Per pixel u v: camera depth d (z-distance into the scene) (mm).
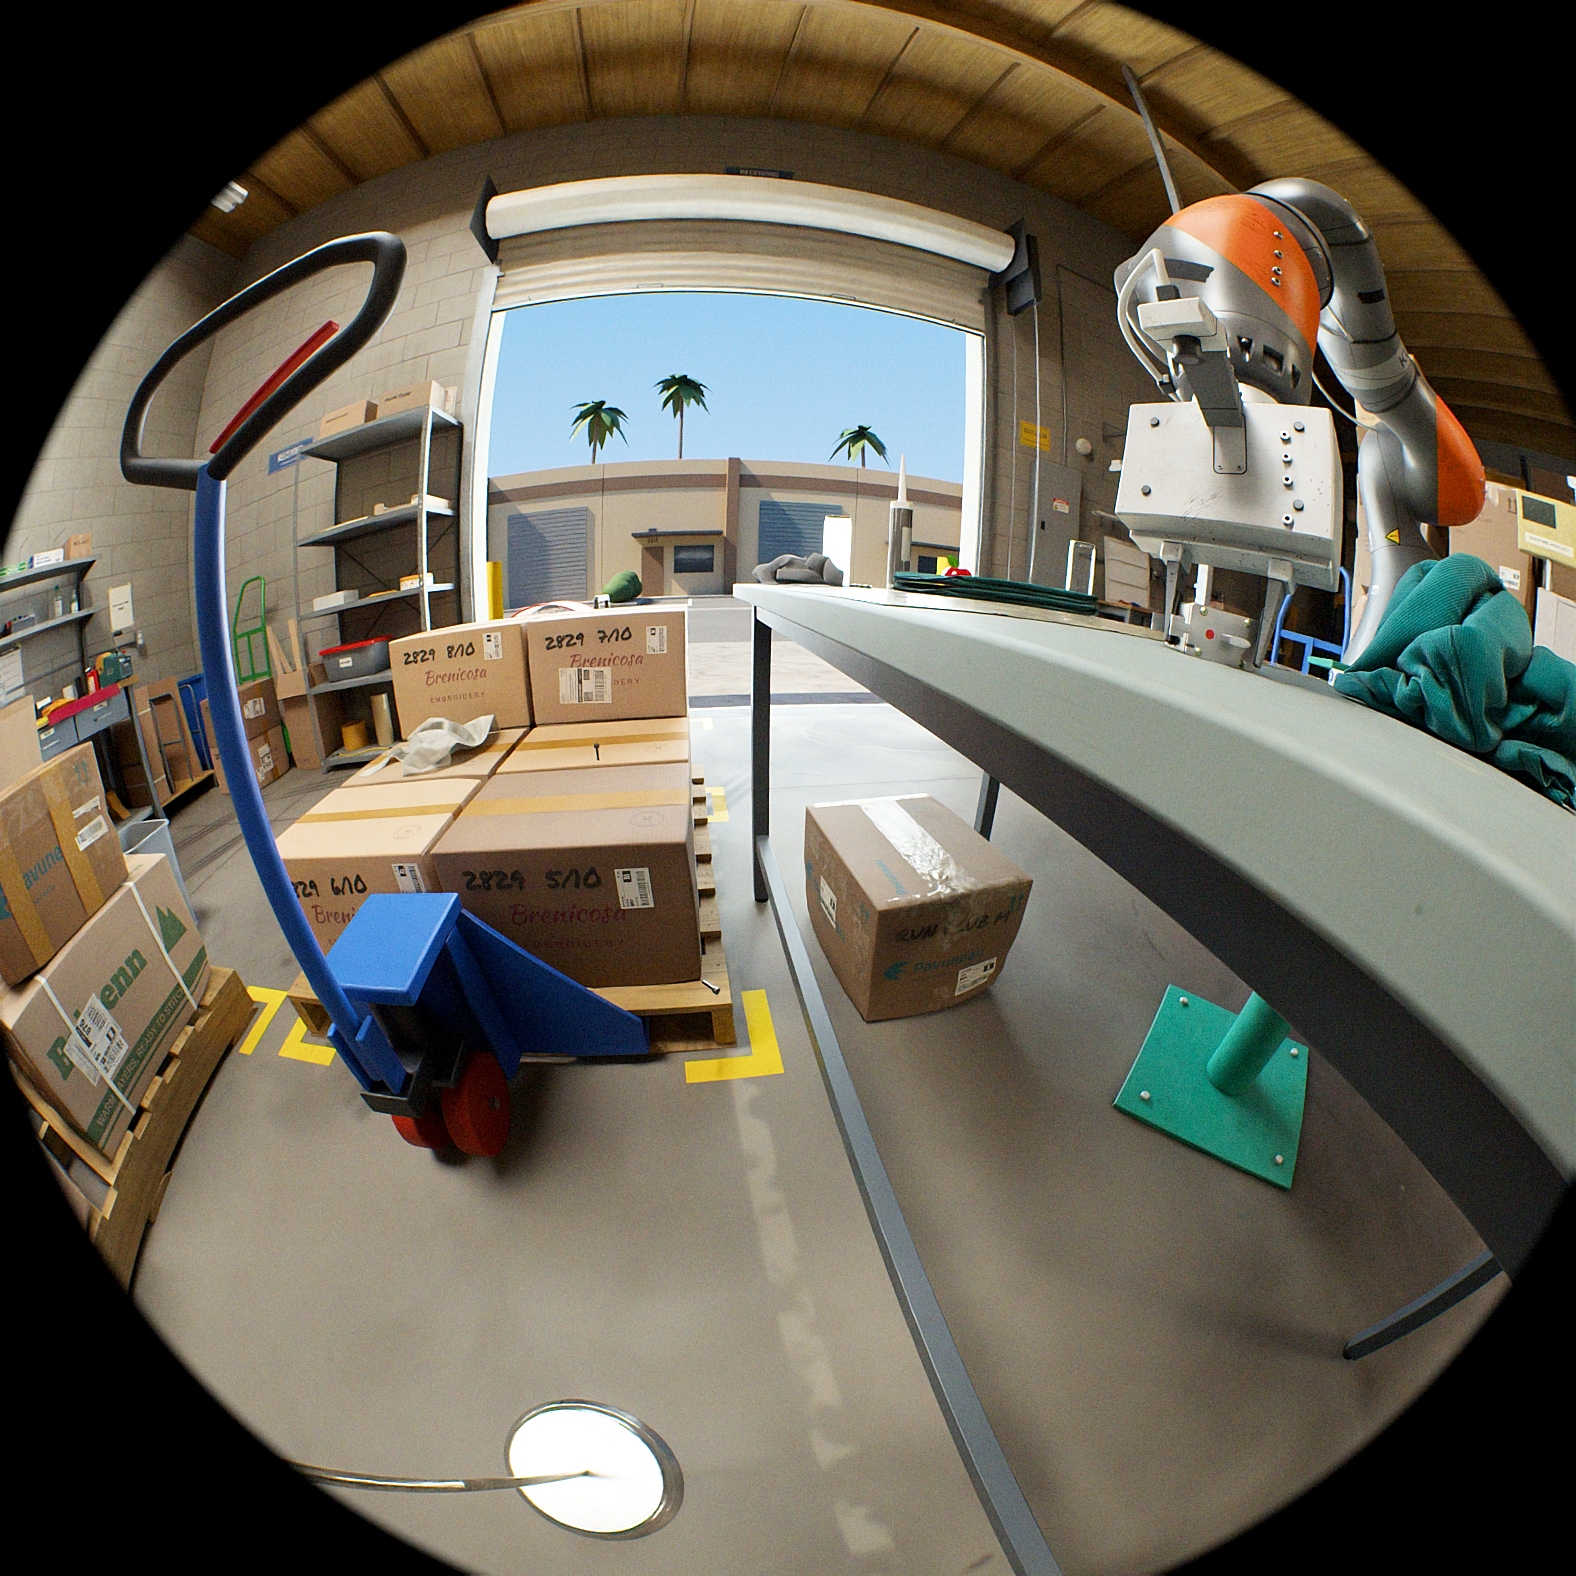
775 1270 521
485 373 1846
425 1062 517
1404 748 82
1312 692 185
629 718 1413
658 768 1067
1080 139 1017
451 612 2374
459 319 1596
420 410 1514
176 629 1478
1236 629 207
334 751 2224
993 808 1431
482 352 1713
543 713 1345
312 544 1696
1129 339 188
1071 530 2914
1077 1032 945
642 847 783
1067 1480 160
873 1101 818
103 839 289
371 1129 569
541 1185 589
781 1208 619
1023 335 2352
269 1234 276
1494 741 109
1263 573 210
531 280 1589
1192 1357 276
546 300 1675
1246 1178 534
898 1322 443
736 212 1518
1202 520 197
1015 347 2390
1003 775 239
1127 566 3173
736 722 2957
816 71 786
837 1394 341
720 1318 442
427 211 1030
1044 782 208
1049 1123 747
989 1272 503
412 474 1958
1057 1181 634
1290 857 65
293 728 1996
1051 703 135
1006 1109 786
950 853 1052
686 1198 620
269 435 1398
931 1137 743
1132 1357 316
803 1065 892
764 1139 737
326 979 377
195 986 503
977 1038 952
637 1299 449
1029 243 1708
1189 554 234
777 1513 165
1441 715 139
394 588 2200
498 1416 215
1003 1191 633
